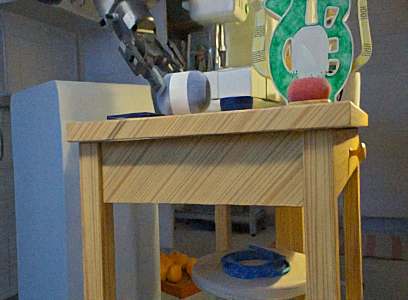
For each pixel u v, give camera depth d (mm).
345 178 818
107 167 772
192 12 880
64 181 1367
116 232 1490
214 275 978
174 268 2449
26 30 2998
